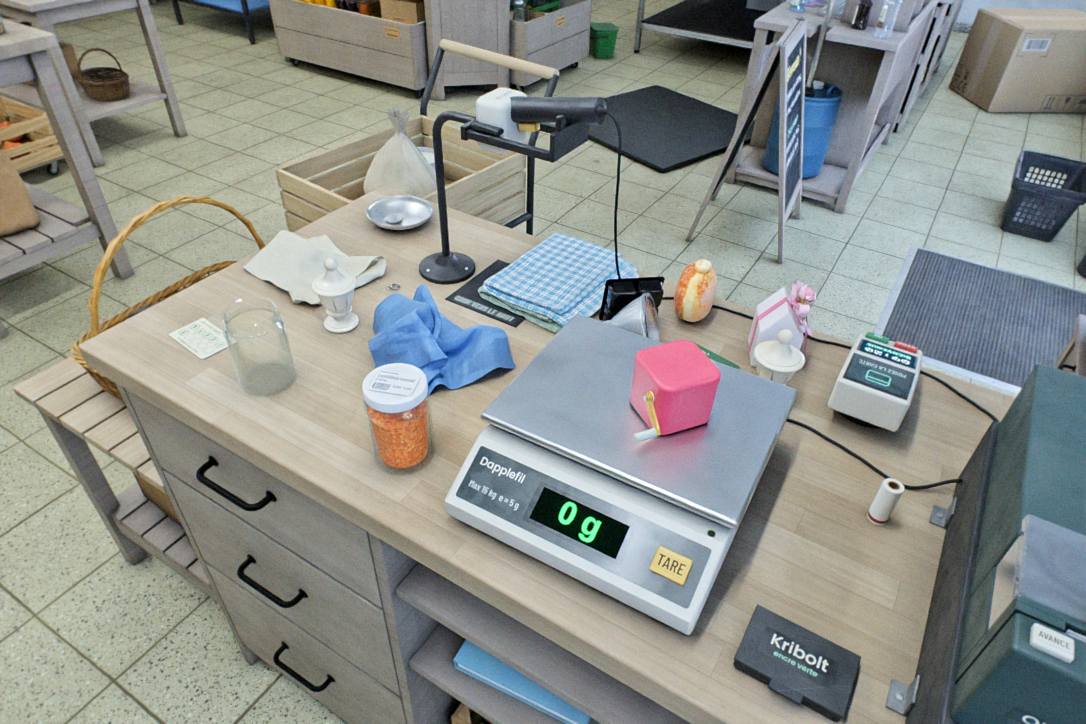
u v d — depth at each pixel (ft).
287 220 6.217
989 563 1.951
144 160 11.985
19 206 8.171
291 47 15.603
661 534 2.302
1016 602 1.611
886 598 2.405
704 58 17.641
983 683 1.625
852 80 11.166
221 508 3.681
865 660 2.229
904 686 2.159
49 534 6.088
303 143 12.755
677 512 2.339
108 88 11.733
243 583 4.197
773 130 11.377
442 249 3.846
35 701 4.998
